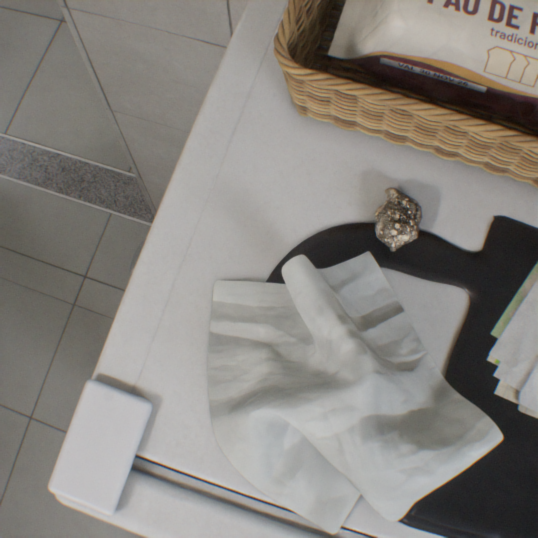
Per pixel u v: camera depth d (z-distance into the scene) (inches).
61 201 100.93
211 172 29.49
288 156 29.60
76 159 102.41
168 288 28.37
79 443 26.50
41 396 94.39
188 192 29.30
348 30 28.28
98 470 26.26
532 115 27.59
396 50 26.65
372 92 25.52
